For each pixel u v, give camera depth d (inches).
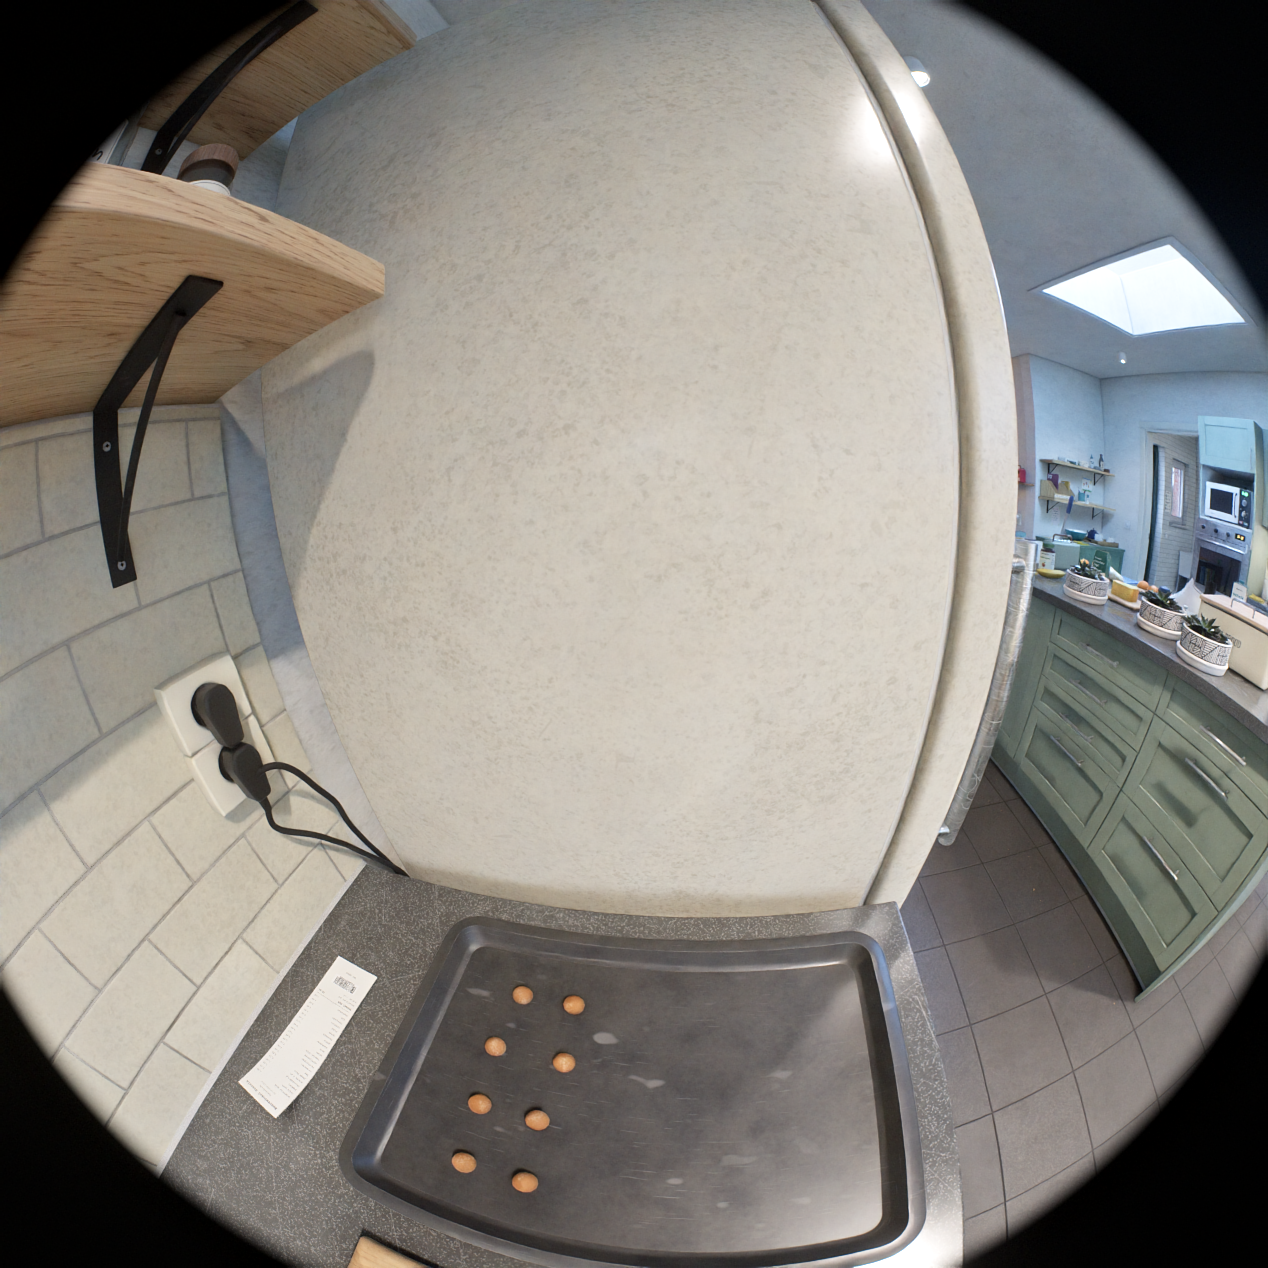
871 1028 7.90
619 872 14.83
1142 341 38.96
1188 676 17.41
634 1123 6.51
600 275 7.98
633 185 6.81
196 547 9.47
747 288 7.65
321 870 13.83
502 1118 6.50
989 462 7.96
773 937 12.39
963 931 33.80
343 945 11.97
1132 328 38.60
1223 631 14.65
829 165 5.64
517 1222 3.15
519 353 8.98
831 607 10.14
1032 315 61.43
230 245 3.09
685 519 9.96
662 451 9.46
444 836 15.80
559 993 11.01
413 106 5.40
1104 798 29.37
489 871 16.20
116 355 3.41
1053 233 26.27
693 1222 3.22
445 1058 8.24
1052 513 108.13
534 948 12.65
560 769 13.27
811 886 13.91
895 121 4.29
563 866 15.19
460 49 4.03
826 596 10.07
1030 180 17.53
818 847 13.09
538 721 12.71
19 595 2.93
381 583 11.86
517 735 13.04
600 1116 6.76
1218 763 11.57
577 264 7.92
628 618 11.09
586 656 11.66
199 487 9.26
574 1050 8.95
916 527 9.02
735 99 5.03
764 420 8.82
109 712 6.01
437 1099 6.76
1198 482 70.47
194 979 5.98
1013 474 7.90
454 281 8.32
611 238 7.54
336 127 5.45
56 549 4.12
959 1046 20.60
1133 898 18.84
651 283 7.93
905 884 13.43
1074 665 38.69
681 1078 7.83
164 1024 3.80
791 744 11.72
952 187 4.90
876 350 7.64
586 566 10.75
